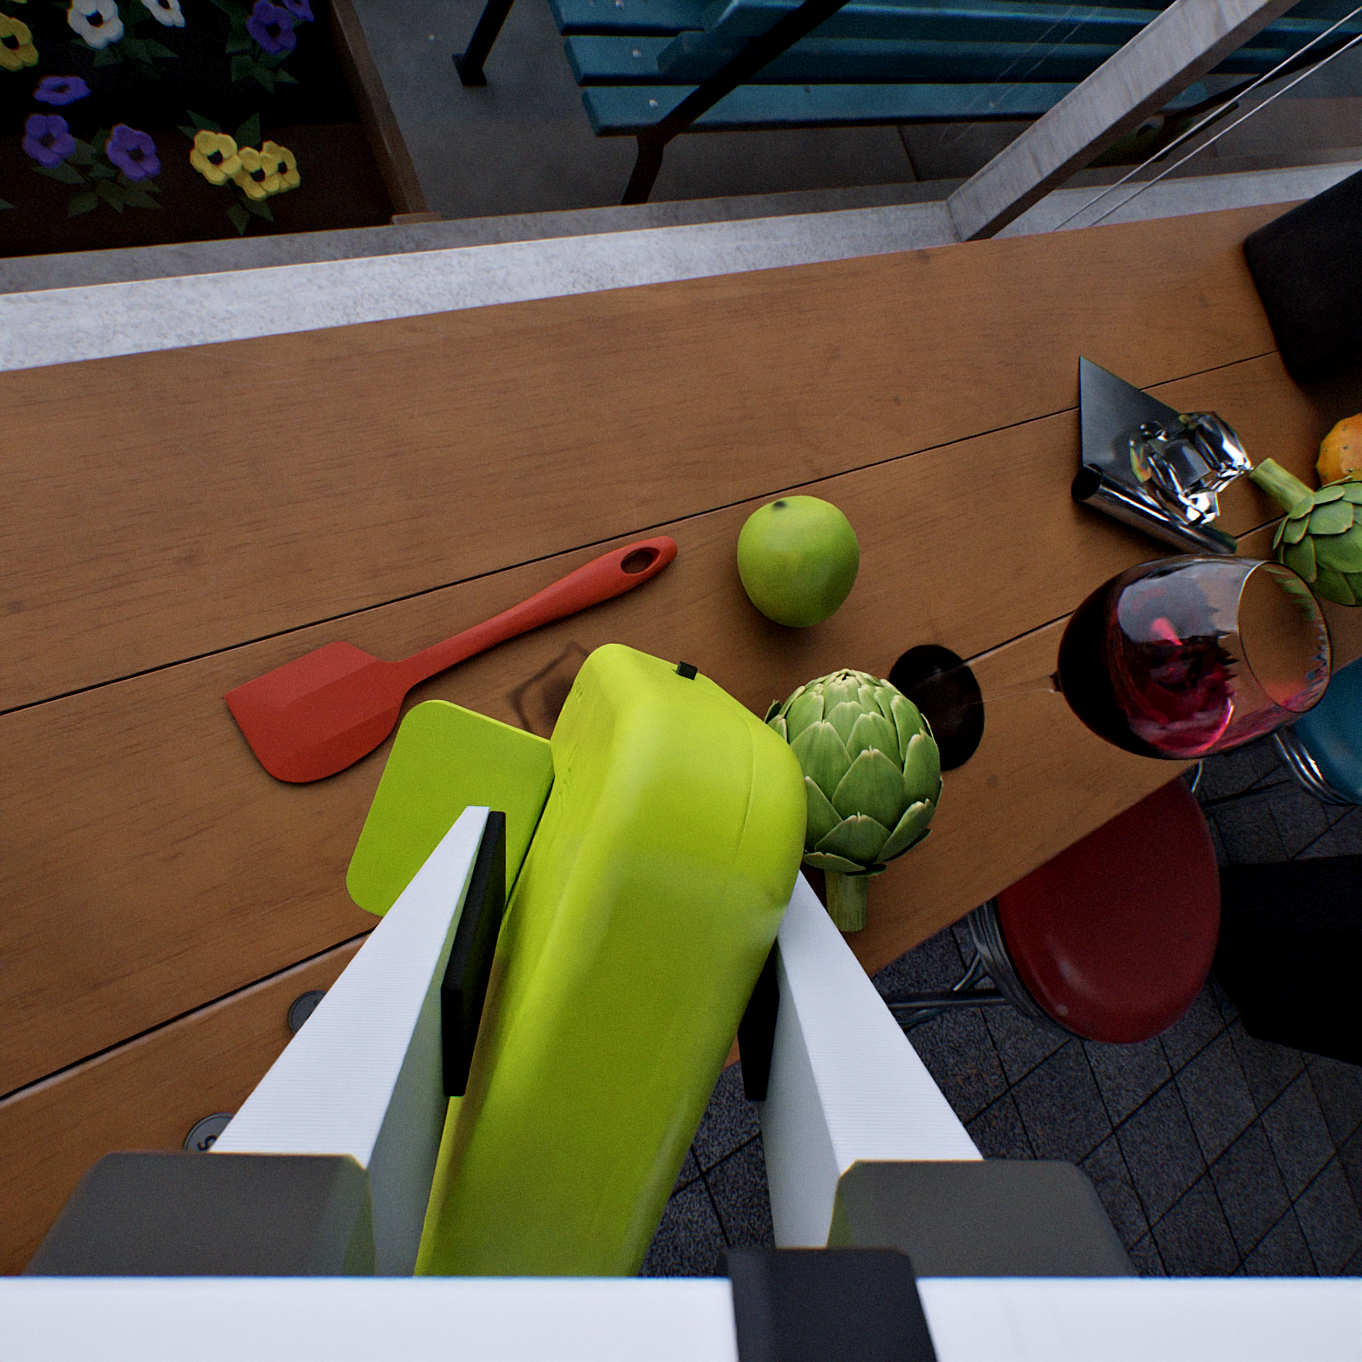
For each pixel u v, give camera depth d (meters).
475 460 0.487
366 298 0.818
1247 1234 1.973
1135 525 0.704
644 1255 0.092
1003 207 1.121
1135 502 0.687
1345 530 0.726
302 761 0.421
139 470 0.414
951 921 0.578
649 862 0.084
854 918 0.519
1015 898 0.983
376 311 0.820
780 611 0.514
